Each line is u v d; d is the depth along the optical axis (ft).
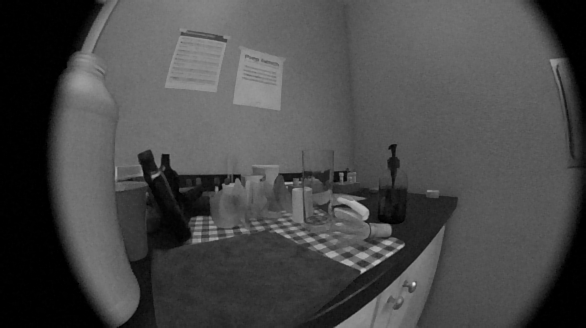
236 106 2.114
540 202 0.896
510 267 1.048
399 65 2.554
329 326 0.413
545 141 0.874
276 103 2.469
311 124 2.855
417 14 2.104
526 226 1.006
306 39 2.805
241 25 2.060
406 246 0.798
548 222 0.760
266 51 2.345
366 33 3.064
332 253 0.782
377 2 2.728
